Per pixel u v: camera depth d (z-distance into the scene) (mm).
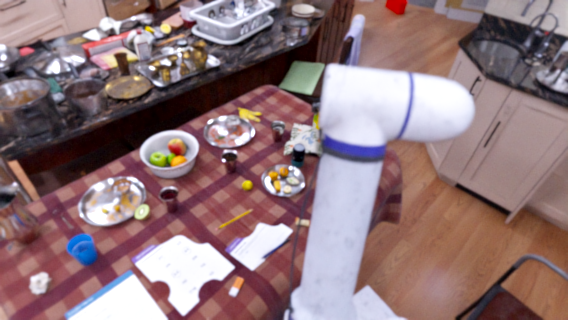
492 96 1975
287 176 1485
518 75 1905
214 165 1517
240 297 1086
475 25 4814
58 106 1508
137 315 1035
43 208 1304
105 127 1780
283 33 2157
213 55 1912
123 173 1456
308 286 738
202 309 1059
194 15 1995
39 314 1022
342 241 670
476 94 2040
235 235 1257
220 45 2005
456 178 2392
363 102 579
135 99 1572
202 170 1491
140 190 1383
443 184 2540
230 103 1854
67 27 3469
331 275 698
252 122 1753
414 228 2239
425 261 2066
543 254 2140
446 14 5073
